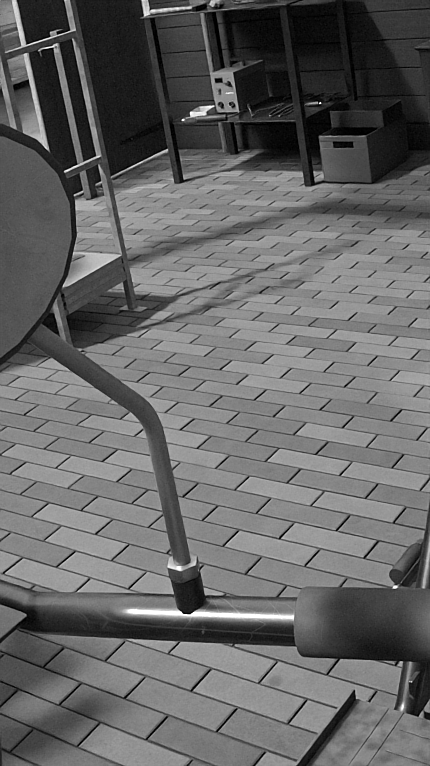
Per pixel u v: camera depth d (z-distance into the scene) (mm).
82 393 3232
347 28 4919
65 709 1977
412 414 2773
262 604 470
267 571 2267
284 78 5340
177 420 2965
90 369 403
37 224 363
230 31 5389
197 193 5037
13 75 9098
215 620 473
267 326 3455
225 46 5448
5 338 358
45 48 4971
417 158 4974
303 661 1989
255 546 2359
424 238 3961
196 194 5018
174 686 1996
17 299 360
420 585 1413
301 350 3245
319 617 451
